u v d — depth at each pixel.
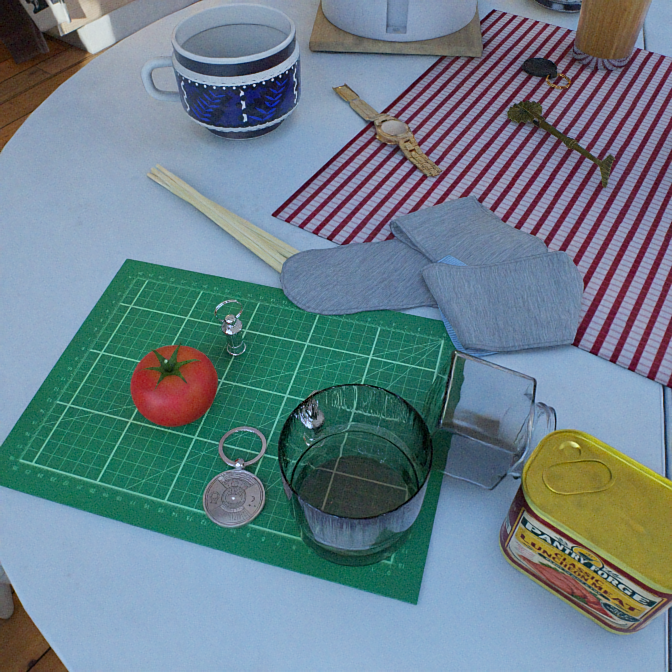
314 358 0.498
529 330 0.502
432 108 0.713
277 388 0.481
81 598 0.389
